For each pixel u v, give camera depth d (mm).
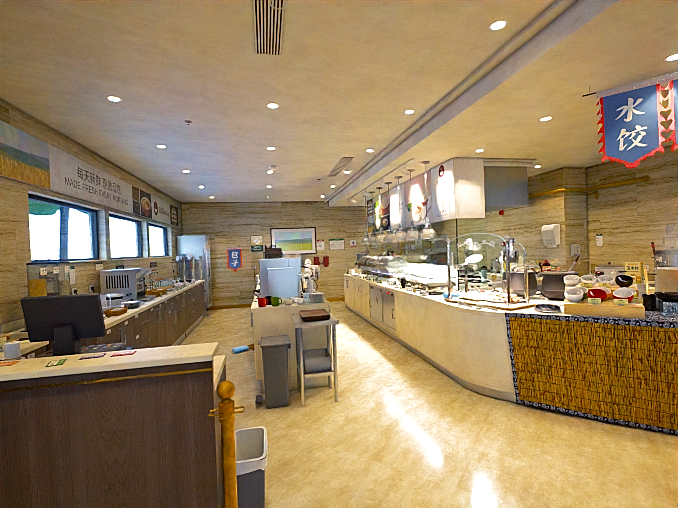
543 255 6456
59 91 2921
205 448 1616
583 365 2983
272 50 2439
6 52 2348
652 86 2609
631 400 2805
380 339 5782
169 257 8067
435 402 3388
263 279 4289
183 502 1599
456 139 4142
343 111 3582
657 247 5002
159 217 7318
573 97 3052
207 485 1619
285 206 9929
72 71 2618
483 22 2227
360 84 3005
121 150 4600
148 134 4035
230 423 1406
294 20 2136
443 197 5307
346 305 9373
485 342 3439
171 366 1585
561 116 3509
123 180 5591
